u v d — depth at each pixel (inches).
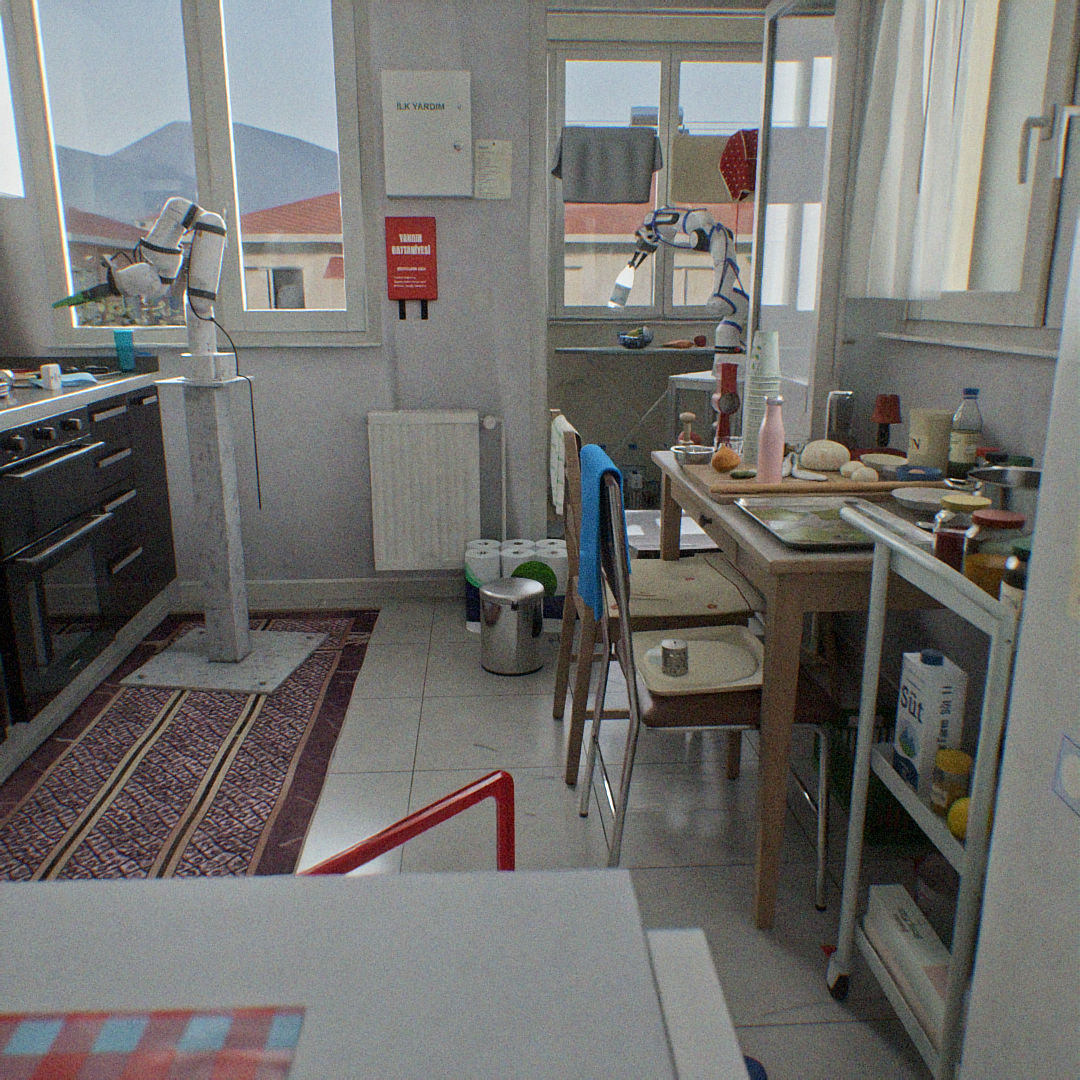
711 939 69.85
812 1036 60.75
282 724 104.13
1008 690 84.73
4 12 124.39
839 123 102.92
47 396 103.49
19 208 130.55
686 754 97.67
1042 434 78.96
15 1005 16.99
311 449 141.40
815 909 73.20
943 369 95.54
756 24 195.18
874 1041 60.34
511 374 140.34
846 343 109.91
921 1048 52.68
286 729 102.95
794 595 63.62
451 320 137.83
